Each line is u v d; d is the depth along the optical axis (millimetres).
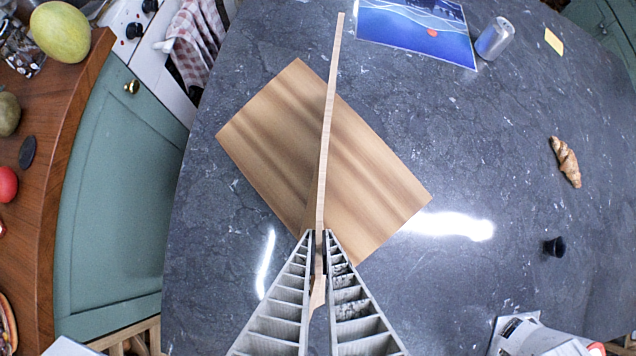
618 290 422
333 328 77
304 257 128
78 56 263
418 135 497
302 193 365
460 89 526
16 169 246
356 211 352
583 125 535
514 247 454
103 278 432
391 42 544
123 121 481
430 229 459
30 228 228
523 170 491
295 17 553
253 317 81
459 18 580
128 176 531
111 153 456
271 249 446
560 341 259
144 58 506
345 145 358
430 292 435
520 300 428
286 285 112
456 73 535
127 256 535
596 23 929
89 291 378
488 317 422
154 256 672
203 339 403
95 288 399
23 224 228
